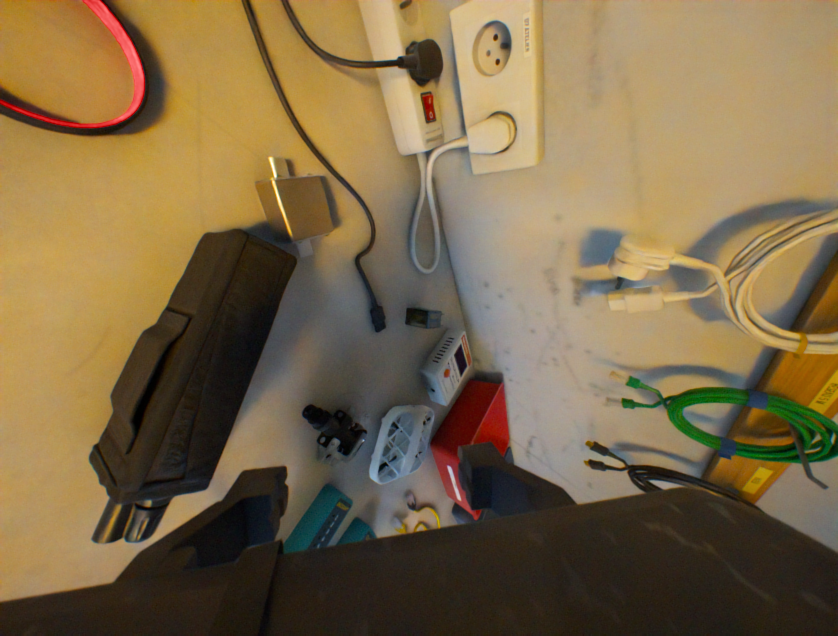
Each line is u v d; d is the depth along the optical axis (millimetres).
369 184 327
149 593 55
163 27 177
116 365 180
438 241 447
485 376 654
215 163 207
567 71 285
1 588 155
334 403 328
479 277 495
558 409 588
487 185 394
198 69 193
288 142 247
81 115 156
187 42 186
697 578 58
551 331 482
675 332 377
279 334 264
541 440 686
